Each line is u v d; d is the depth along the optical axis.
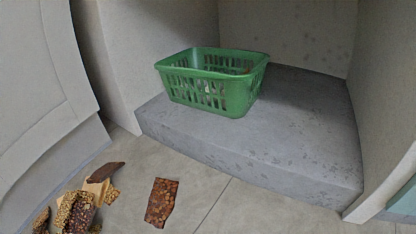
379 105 0.231
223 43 0.775
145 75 0.472
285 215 0.285
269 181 0.318
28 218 0.195
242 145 0.335
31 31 0.155
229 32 0.725
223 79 0.331
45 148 0.243
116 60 0.371
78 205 0.233
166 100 0.502
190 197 0.339
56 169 0.314
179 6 0.489
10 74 0.138
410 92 0.123
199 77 0.370
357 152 0.278
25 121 0.193
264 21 0.615
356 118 0.363
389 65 0.192
